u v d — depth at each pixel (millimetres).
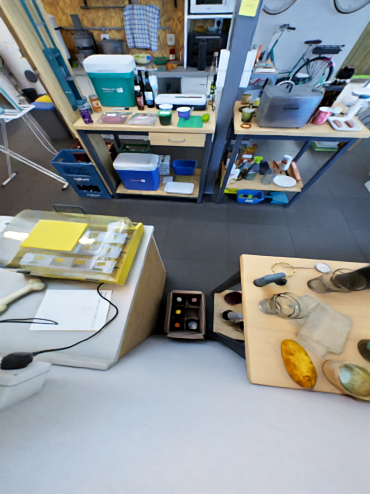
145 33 1997
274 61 3385
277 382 422
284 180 1718
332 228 1755
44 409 250
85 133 1293
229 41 959
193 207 1946
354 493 167
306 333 461
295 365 404
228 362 619
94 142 1505
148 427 233
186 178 1994
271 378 427
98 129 1240
